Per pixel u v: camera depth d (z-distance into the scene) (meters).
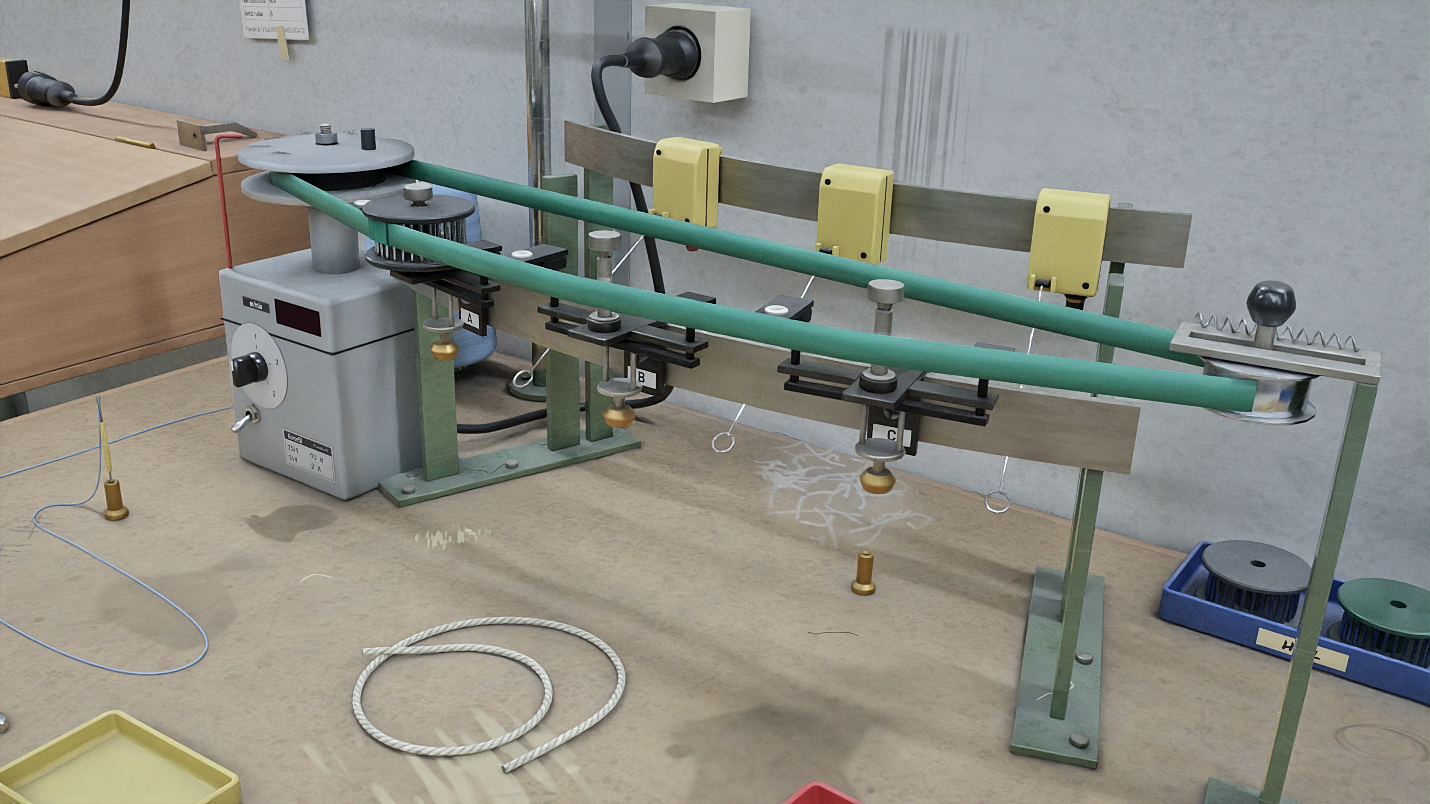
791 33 0.959
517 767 0.647
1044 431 0.629
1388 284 0.772
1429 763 0.670
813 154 0.978
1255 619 0.763
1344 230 0.777
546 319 0.766
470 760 0.651
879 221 0.750
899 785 0.643
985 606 0.810
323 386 0.892
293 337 0.896
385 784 0.631
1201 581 0.839
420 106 1.211
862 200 0.745
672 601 0.804
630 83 1.059
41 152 1.258
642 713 0.693
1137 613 0.807
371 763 0.646
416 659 0.735
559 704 0.699
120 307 1.157
